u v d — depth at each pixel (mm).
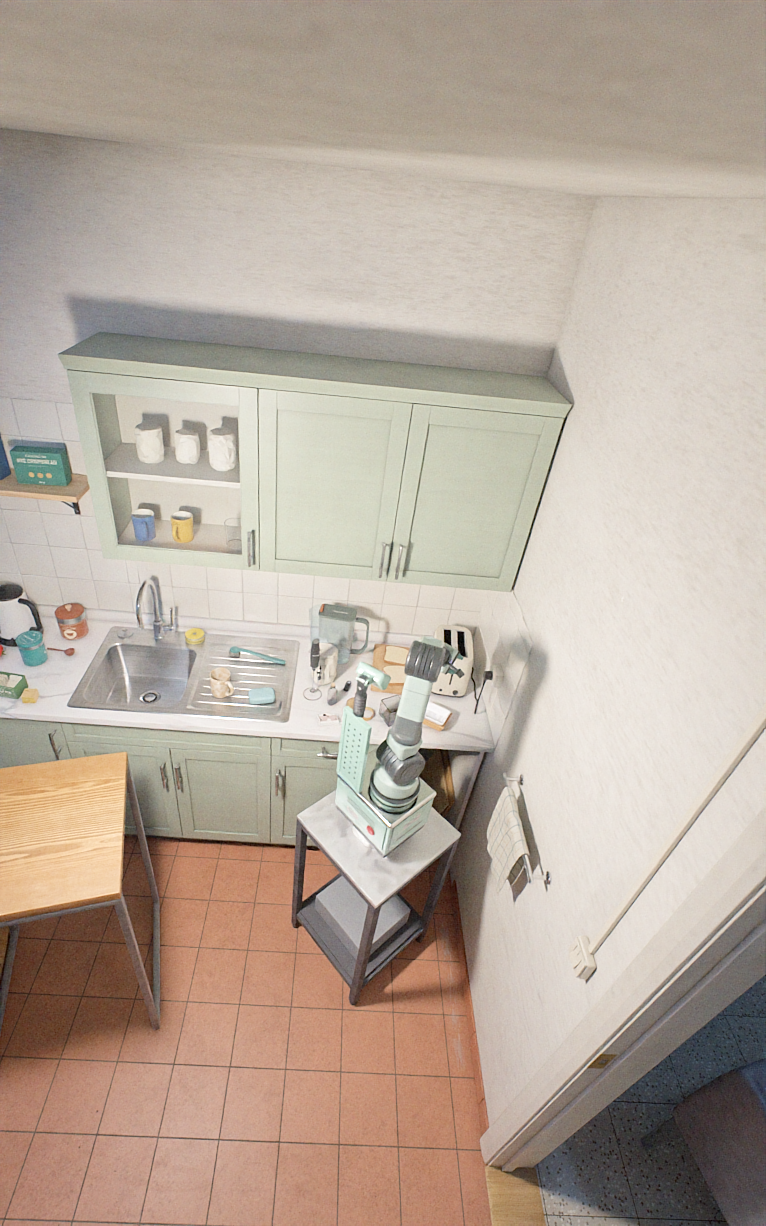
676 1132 1842
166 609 2573
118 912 1610
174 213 1708
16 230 1739
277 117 592
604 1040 1248
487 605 2457
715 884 937
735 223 1046
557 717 1654
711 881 946
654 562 1220
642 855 1177
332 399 1724
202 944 2396
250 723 2182
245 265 1785
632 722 1255
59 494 2042
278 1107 1995
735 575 972
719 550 1018
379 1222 1794
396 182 1658
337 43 268
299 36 263
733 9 174
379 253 1762
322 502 1933
